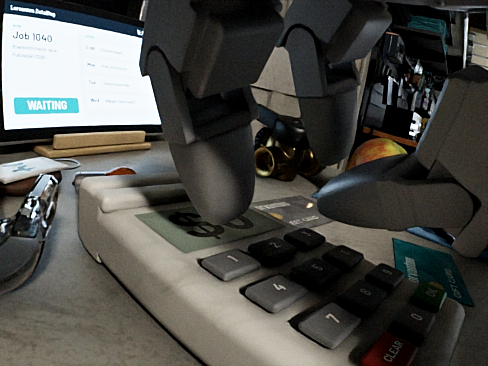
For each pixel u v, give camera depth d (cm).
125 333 10.7
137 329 11.1
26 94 26.7
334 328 8.0
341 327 8.0
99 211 13.4
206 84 8.0
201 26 6.9
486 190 5.7
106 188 14.6
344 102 12.5
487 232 5.9
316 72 11.7
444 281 18.6
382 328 8.8
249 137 10.1
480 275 20.4
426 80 266.6
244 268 10.4
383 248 23.0
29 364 7.9
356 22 9.9
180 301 9.8
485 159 5.5
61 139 28.6
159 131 42.3
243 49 7.5
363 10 9.6
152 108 41.6
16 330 9.0
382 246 23.3
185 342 9.9
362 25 9.8
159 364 9.7
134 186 15.7
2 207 17.1
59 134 28.8
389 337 7.7
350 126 13.1
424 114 305.4
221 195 10.1
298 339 7.9
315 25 10.8
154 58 8.7
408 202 7.4
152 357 9.9
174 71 8.4
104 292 12.6
